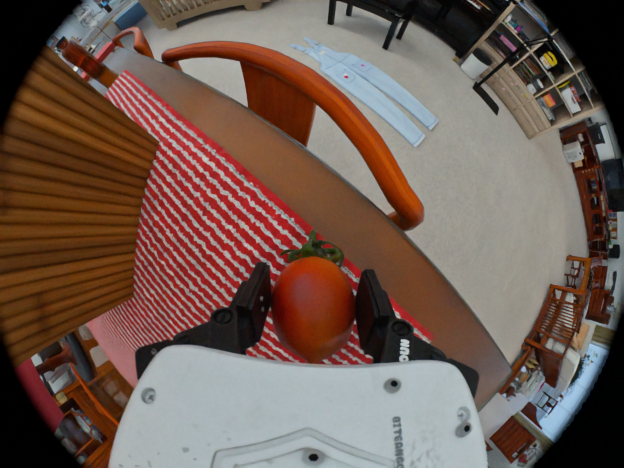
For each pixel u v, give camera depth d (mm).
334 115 185
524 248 978
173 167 163
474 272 986
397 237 171
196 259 163
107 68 174
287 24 986
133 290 163
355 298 122
